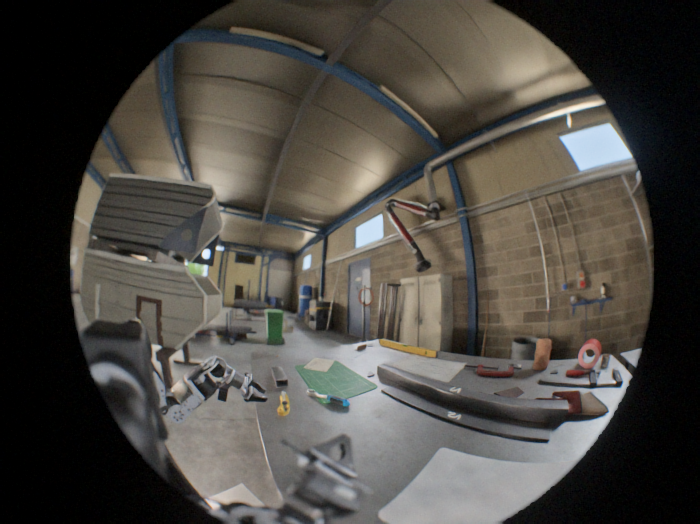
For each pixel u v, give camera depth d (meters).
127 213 0.654
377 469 0.212
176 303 1.091
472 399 0.403
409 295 3.104
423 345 2.656
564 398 0.178
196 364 1.536
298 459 0.133
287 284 12.669
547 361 0.439
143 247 0.927
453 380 0.657
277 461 0.198
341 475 0.126
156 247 1.061
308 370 0.827
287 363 0.887
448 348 2.574
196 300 1.256
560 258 1.351
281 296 12.222
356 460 0.245
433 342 2.513
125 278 0.630
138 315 0.702
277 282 12.204
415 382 0.619
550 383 0.317
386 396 0.592
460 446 0.240
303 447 0.273
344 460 0.154
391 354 1.172
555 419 0.136
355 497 0.066
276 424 0.346
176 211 1.152
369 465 0.227
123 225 0.621
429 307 2.708
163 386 0.144
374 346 1.401
